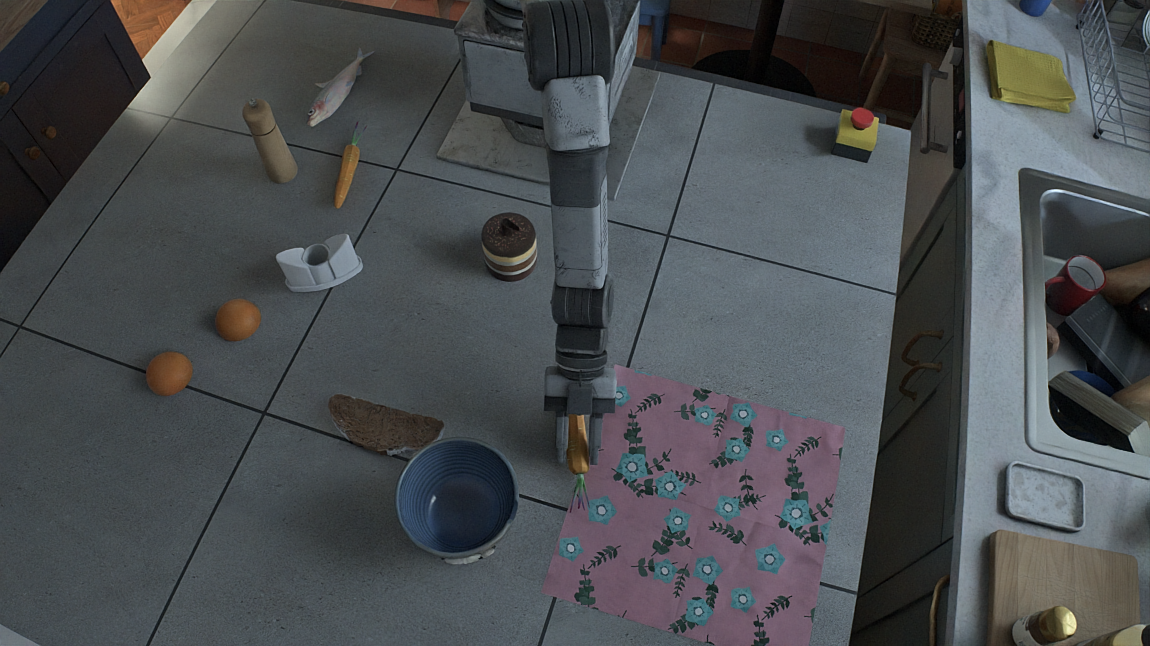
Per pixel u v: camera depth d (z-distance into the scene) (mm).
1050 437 1114
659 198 1362
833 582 1027
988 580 1009
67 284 1276
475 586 1028
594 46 849
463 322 1236
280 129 1452
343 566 1041
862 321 1235
